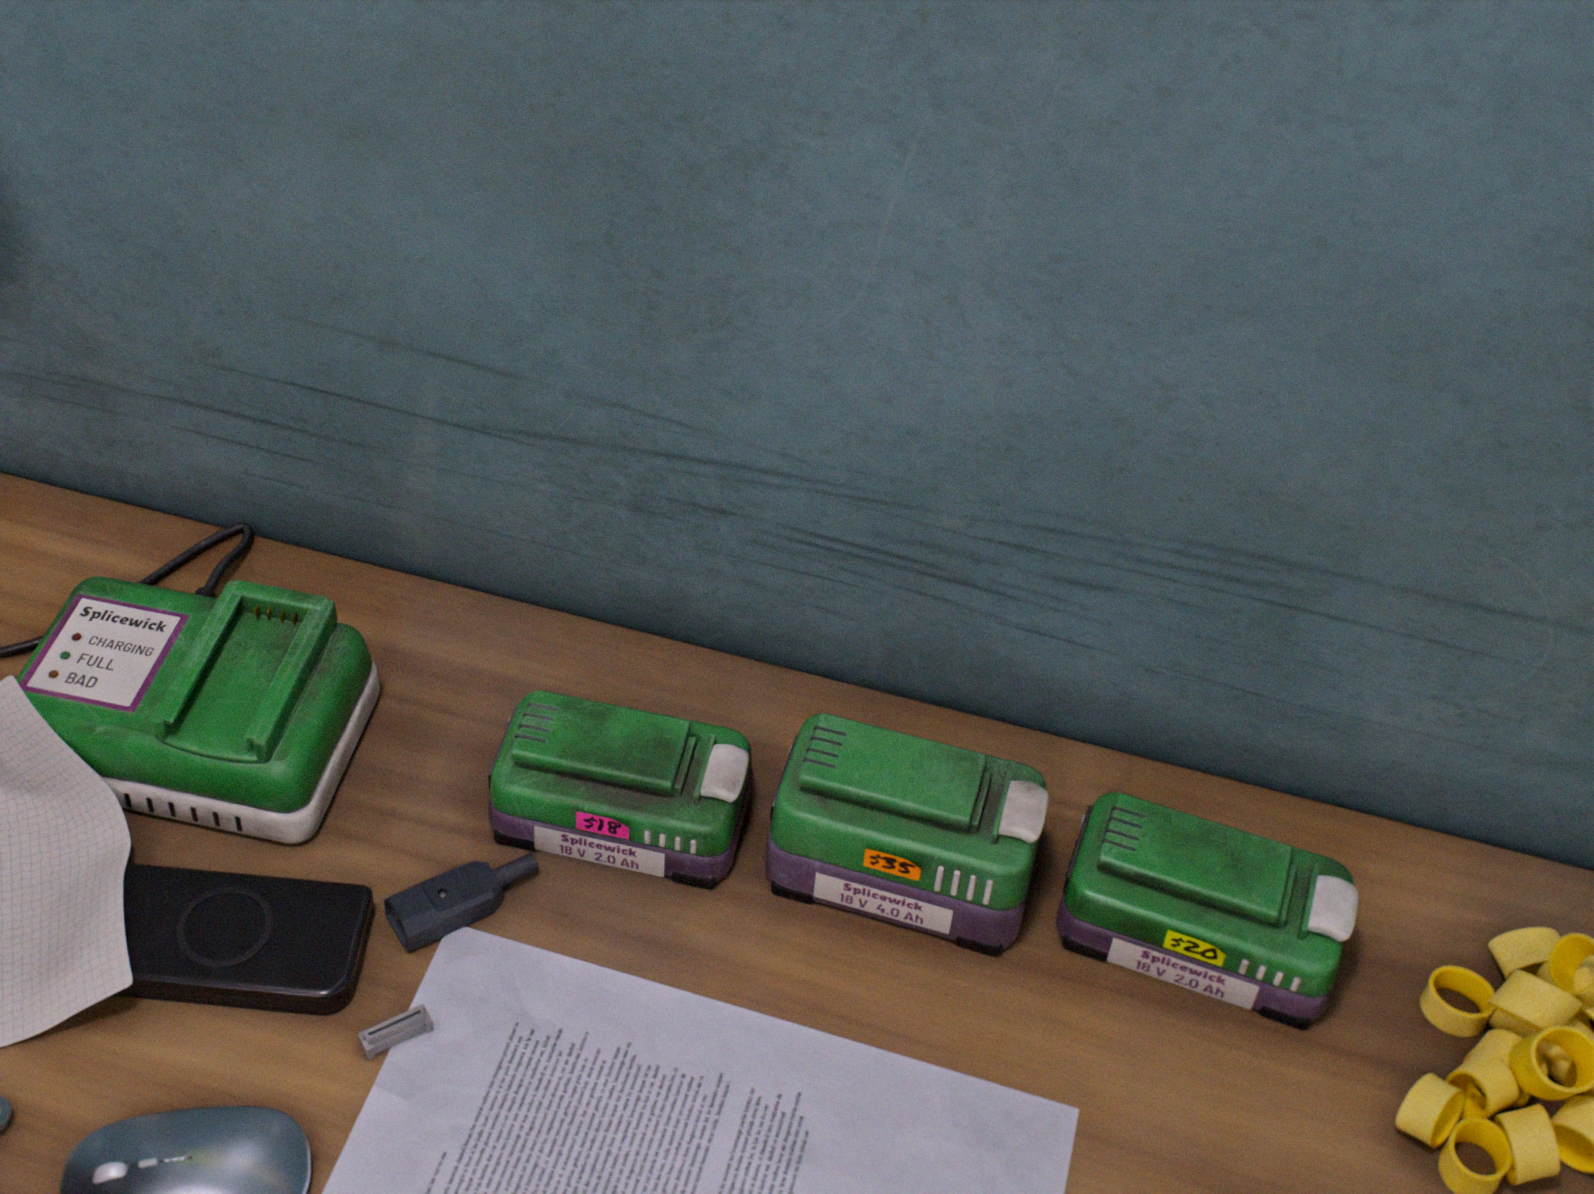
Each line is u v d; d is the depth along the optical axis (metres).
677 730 1.050
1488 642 0.991
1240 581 1.016
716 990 1.005
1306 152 0.851
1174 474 0.985
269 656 1.085
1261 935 0.978
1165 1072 0.974
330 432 1.163
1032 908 1.041
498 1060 0.976
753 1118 0.955
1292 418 0.941
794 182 0.943
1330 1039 0.988
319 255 1.073
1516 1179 0.921
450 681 1.151
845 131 0.916
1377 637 1.012
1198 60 0.839
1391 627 1.004
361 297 1.083
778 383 1.028
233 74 1.010
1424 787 1.069
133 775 1.060
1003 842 0.990
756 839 1.071
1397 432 0.928
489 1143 0.946
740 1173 0.935
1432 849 1.069
